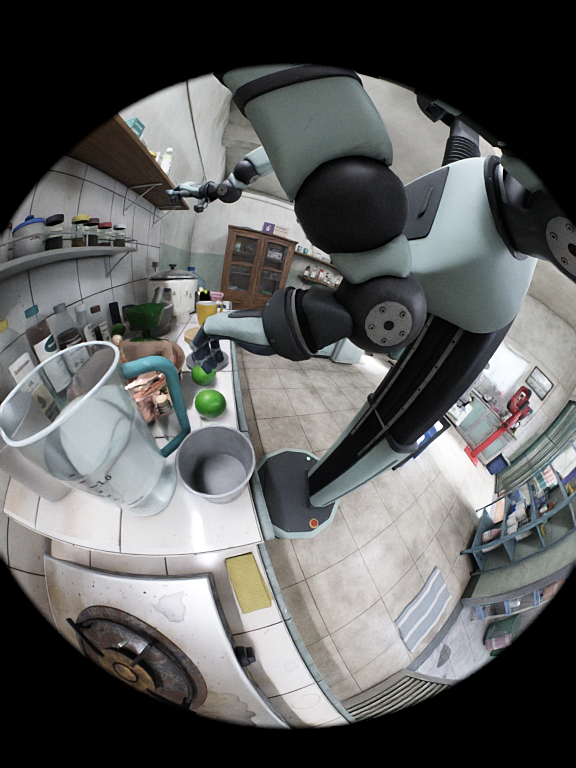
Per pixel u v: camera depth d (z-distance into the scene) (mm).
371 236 52
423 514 941
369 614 375
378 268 64
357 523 858
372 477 426
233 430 199
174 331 514
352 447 488
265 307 116
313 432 1403
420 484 1188
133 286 488
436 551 668
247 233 1106
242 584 179
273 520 610
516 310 68
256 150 109
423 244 98
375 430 399
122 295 423
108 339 317
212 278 1638
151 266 560
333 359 2625
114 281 340
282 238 1224
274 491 720
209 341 189
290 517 637
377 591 493
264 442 1198
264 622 128
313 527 617
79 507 82
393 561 647
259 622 127
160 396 170
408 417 303
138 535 109
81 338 195
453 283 92
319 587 522
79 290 184
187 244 1113
